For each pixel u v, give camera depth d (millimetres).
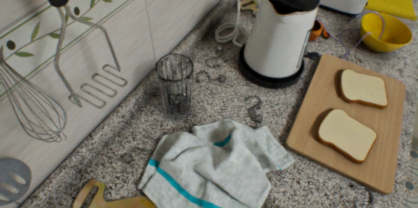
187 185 519
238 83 700
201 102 661
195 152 548
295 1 543
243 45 754
